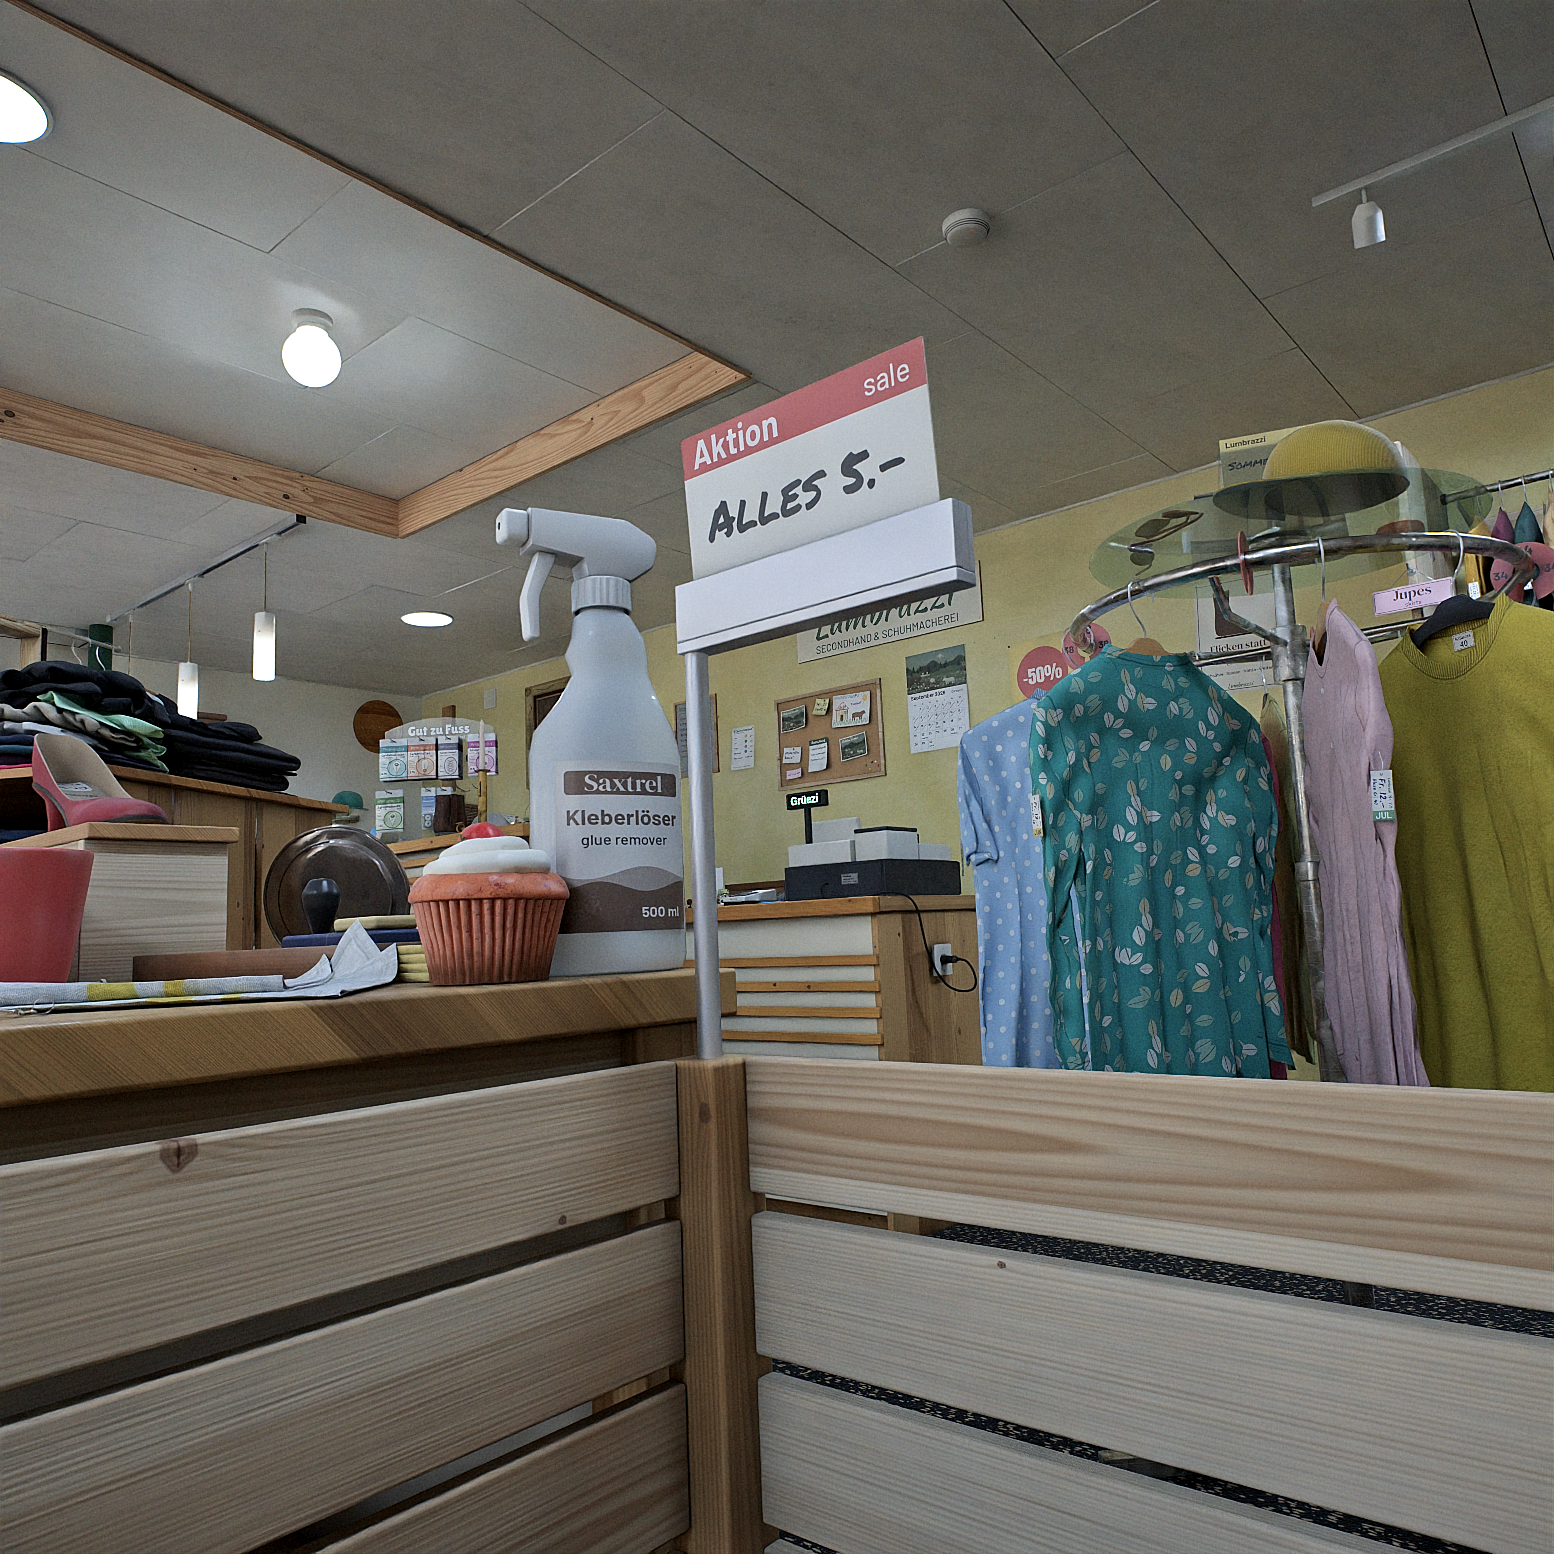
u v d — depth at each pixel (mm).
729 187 2528
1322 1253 377
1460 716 1514
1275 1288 2502
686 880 5809
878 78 2226
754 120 2325
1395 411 3812
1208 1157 403
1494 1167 348
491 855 535
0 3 2147
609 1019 553
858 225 2687
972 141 2417
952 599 4881
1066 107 2329
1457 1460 349
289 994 448
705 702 575
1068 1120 438
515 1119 471
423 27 2055
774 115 2313
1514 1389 341
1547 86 2335
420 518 4478
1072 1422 428
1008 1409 445
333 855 2598
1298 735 1826
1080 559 4524
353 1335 409
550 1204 479
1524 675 1426
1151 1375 410
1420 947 1592
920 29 2109
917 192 2576
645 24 2069
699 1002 555
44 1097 371
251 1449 378
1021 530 4705
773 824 5459
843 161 2461
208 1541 365
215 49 2084
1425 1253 358
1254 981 1690
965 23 2100
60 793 1026
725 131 2353
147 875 933
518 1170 469
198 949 956
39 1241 340
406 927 684
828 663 5314
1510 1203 345
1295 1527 380
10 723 2333
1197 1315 402
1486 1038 1504
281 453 4117
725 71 2190
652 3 2023
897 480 502
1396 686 1623
